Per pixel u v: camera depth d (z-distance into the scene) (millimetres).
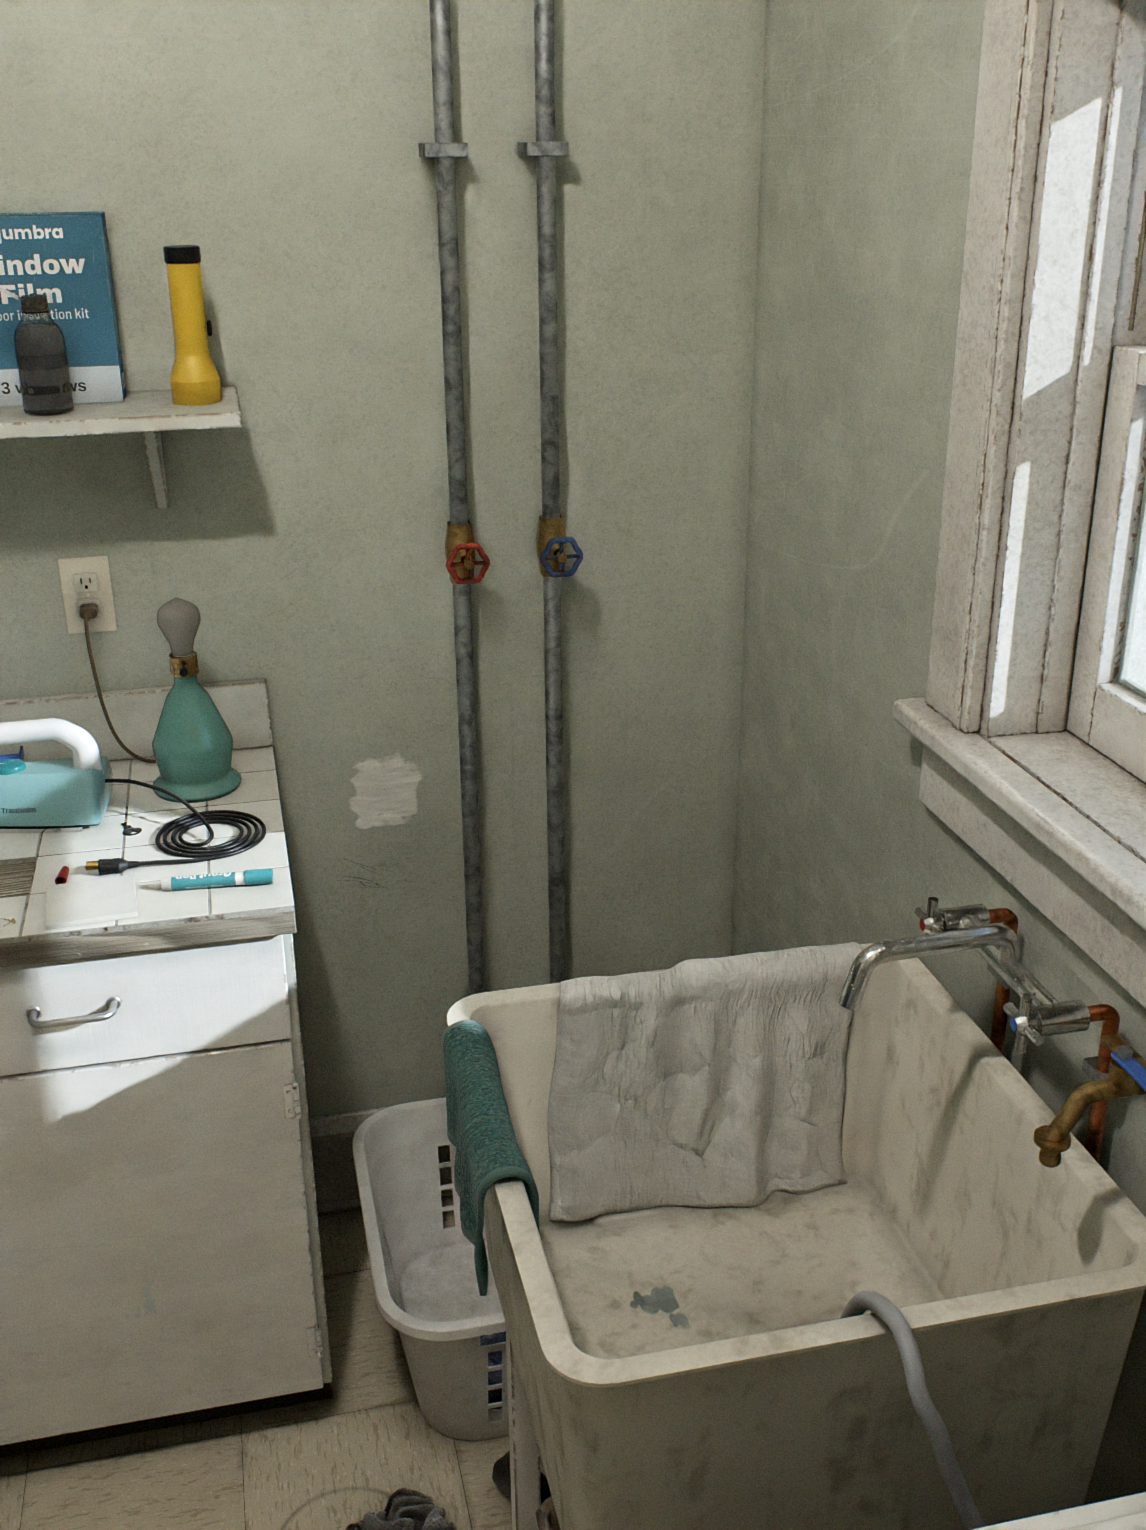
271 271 2126
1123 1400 1556
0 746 2269
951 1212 1717
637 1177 1862
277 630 2319
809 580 2188
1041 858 1578
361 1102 2669
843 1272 1789
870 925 2089
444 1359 2142
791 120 2091
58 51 1968
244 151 2061
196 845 2040
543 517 2291
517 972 2642
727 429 2361
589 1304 1744
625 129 2162
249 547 2262
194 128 2037
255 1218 2075
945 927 1617
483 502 2317
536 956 2638
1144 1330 1505
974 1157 1658
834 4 1918
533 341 2244
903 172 1776
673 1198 1890
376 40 2047
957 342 1645
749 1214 1885
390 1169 2552
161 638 2283
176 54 2000
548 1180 1843
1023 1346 1340
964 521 1669
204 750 2162
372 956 2566
